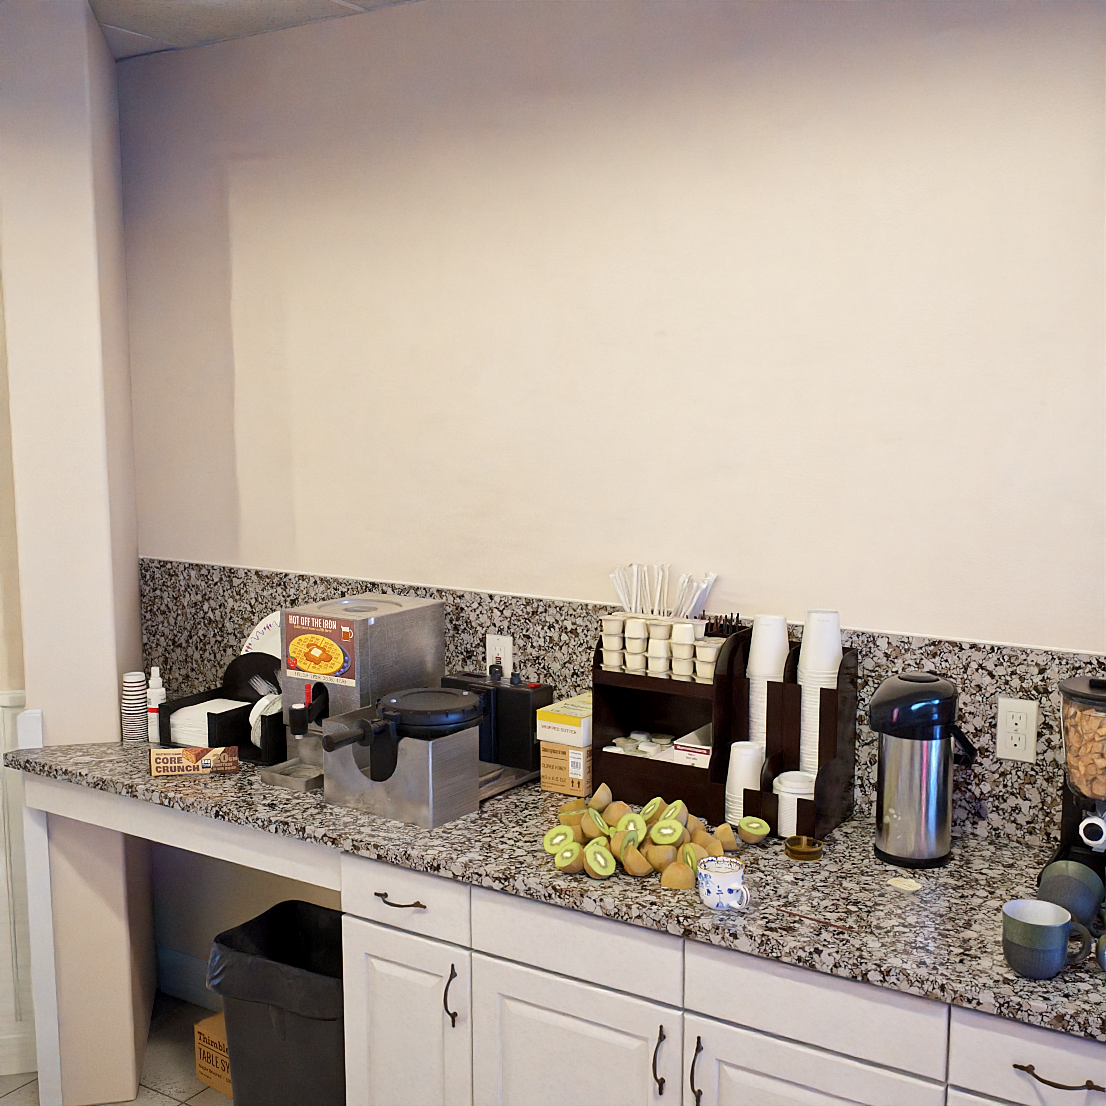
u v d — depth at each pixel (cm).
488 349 287.1
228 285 327.7
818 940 192.9
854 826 243.1
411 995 236.3
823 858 226.6
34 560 293.1
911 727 217.0
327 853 245.8
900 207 235.0
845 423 245.0
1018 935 178.8
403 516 305.5
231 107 320.3
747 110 248.5
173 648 351.4
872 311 239.9
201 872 358.3
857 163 238.3
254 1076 270.4
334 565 319.0
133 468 351.7
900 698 217.1
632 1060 211.6
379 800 248.5
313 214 310.0
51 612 295.3
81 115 283.4
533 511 285.5
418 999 235.5
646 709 272.2
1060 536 226.4
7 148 281.0
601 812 240.8
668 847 218.0
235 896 351.9
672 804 233.9
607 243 268.1
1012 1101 180.1
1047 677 228.5
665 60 256.5
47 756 290.0
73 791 285.7
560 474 280.6
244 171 320.4
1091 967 183.8
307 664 276.1
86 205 286.0
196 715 296.6
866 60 235.3
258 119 316.0
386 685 276.2
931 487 237.6
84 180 285.2
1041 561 228.6
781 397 251.3
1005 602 232.8
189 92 327.5
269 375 323.6
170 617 350.6
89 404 291.4
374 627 271.5
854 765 248.6
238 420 331.1
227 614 338.6
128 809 276.2
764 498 255.6
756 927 197.6
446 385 294.4
